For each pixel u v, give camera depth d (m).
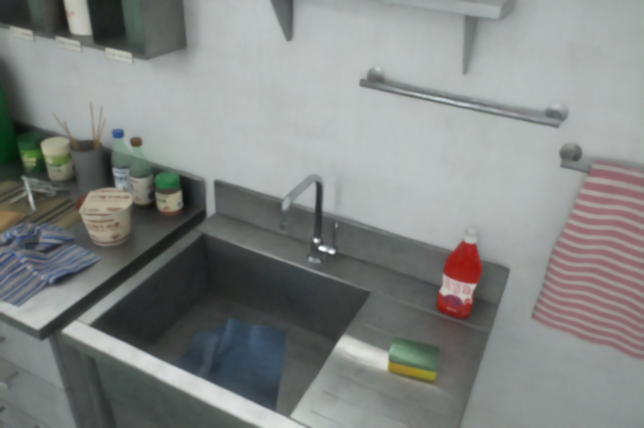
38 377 1.263
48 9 1.271
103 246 1.338
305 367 1.306
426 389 1.018
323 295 1.326
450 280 1.144
